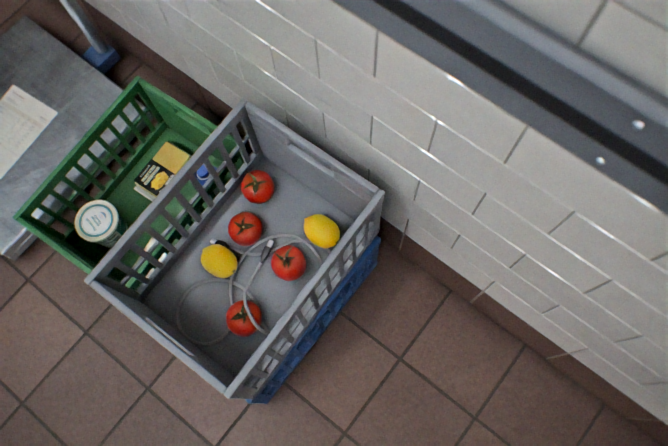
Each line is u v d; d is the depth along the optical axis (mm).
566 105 496
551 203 697
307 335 1117
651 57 428
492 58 512
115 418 1250
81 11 1324
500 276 1019
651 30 409
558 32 468
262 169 1167
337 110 905
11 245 1297
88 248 1362
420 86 680
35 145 1367
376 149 930
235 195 1152
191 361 848
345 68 771
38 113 1393
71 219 1393
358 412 1237
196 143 1417
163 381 1270
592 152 527
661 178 491
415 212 1045
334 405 1242
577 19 445
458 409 1230
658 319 753
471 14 486
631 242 648
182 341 972
